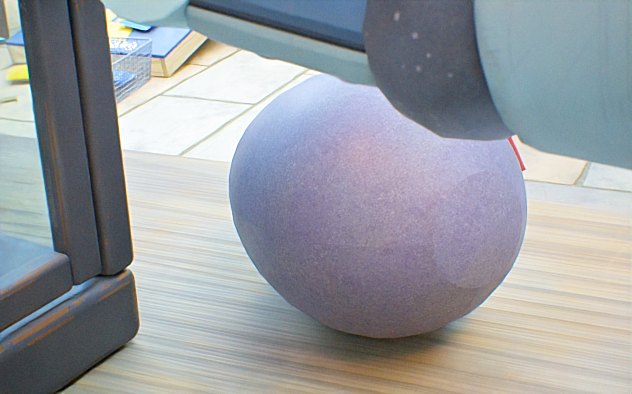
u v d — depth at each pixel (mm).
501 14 70
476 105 77
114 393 221
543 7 67
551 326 241
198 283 266
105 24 213
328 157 208
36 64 202
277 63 3181
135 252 284
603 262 269
